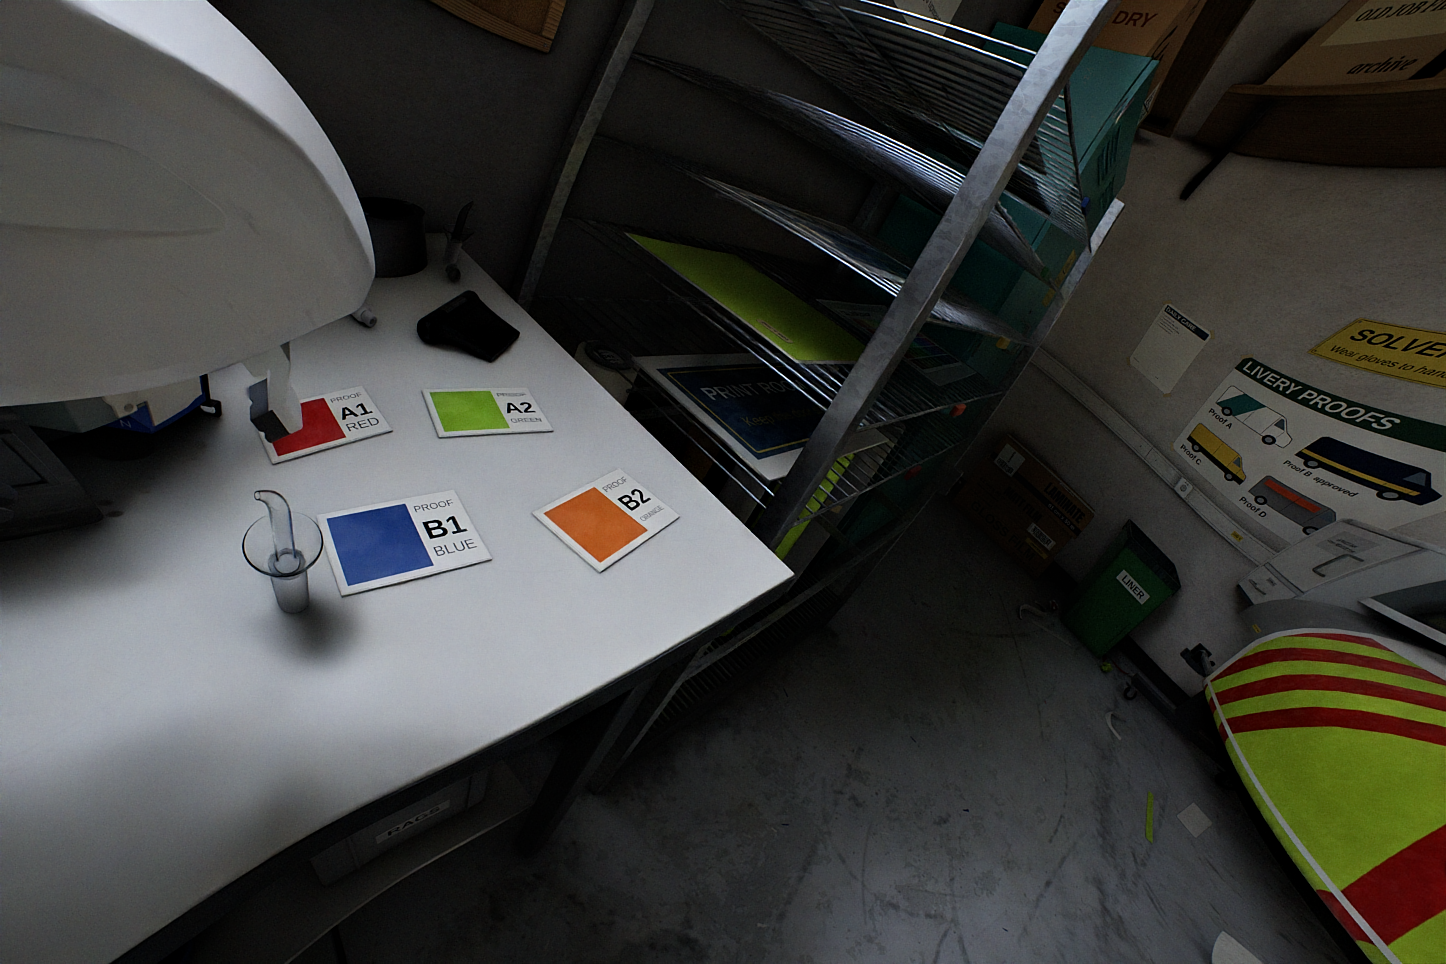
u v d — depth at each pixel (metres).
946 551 2.635
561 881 0.888
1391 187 1.803
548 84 0.652
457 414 0.417
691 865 1.029
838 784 1.352
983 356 1.660
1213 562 2.327
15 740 0.163
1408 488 1.894
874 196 1.404
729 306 0.770
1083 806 1.600
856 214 1.470
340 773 0.191
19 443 0.185
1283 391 2.017
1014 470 2.855
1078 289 2.561
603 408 0.522
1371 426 1.904
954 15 1.073
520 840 0.865
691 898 0.964
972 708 1.809
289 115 0.096
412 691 0.242
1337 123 1.690
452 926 0.734
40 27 0.072
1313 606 1.712
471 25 0.524
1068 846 1.425
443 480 0.362
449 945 0.712
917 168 0.616
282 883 0.578
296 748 0.189
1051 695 2.074
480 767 0.251
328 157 0.110
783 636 1.510
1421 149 1.712
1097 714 2.109
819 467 0.594
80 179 0.088
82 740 0.166
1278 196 1.924
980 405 2.251
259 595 0.229
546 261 0.906
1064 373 2.698
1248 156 1.950
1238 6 1.390
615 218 0.943
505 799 0.826
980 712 1.808
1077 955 1.142
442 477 0.363
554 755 1.110
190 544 0.227
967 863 1.260
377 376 0.409
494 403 0.450
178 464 0.256
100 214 0.091
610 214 0.928
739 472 1.690
